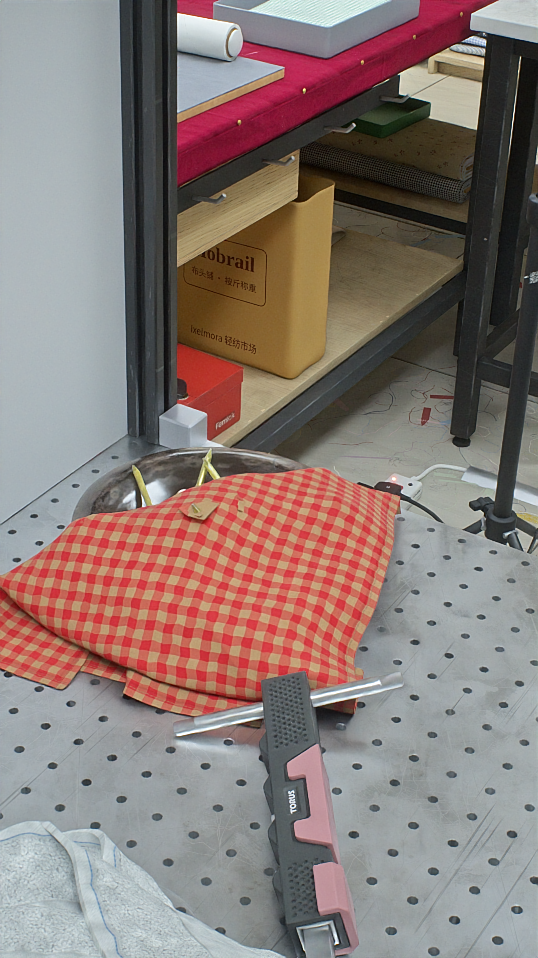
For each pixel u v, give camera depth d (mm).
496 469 2623
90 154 1071
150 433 1214
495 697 970
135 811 875
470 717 953
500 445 2692
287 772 863
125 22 1049
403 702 963
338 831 867
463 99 4291
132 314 1167
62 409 1139
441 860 850
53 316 1093
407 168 3083
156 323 1160
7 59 964
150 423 1209
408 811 882
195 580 969
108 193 1105
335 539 1019
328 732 937
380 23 2140
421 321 2661
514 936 806
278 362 2405
